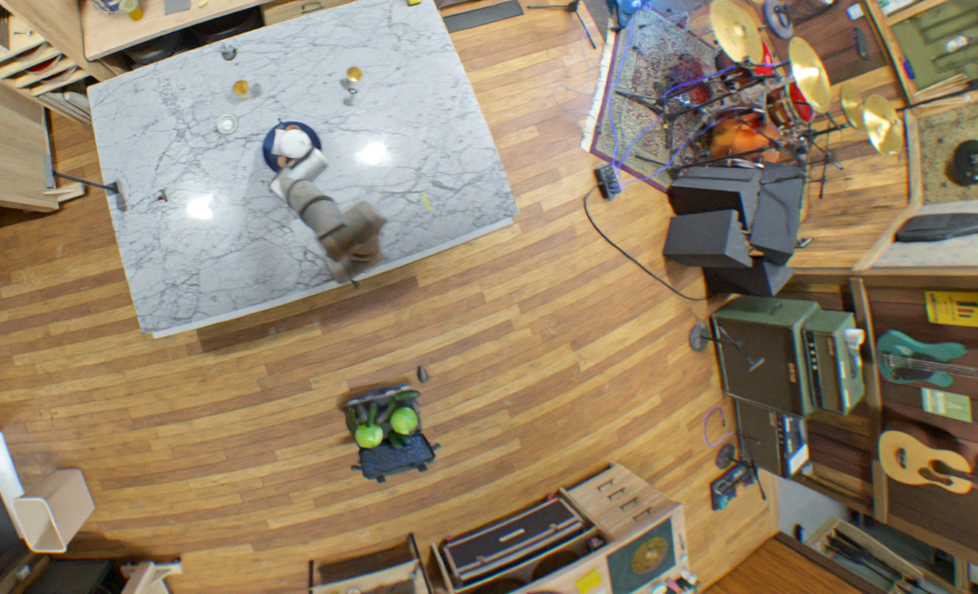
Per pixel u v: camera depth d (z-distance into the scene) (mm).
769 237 1894
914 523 911
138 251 1935
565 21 2983
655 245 2611
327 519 2252
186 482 2307
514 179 2728
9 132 2232
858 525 1766
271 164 1897
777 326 1829
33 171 2390
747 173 2102
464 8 2998
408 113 2071
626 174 2726
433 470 2322
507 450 2336
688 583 1346
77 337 2514
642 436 2303
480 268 2608
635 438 2303
